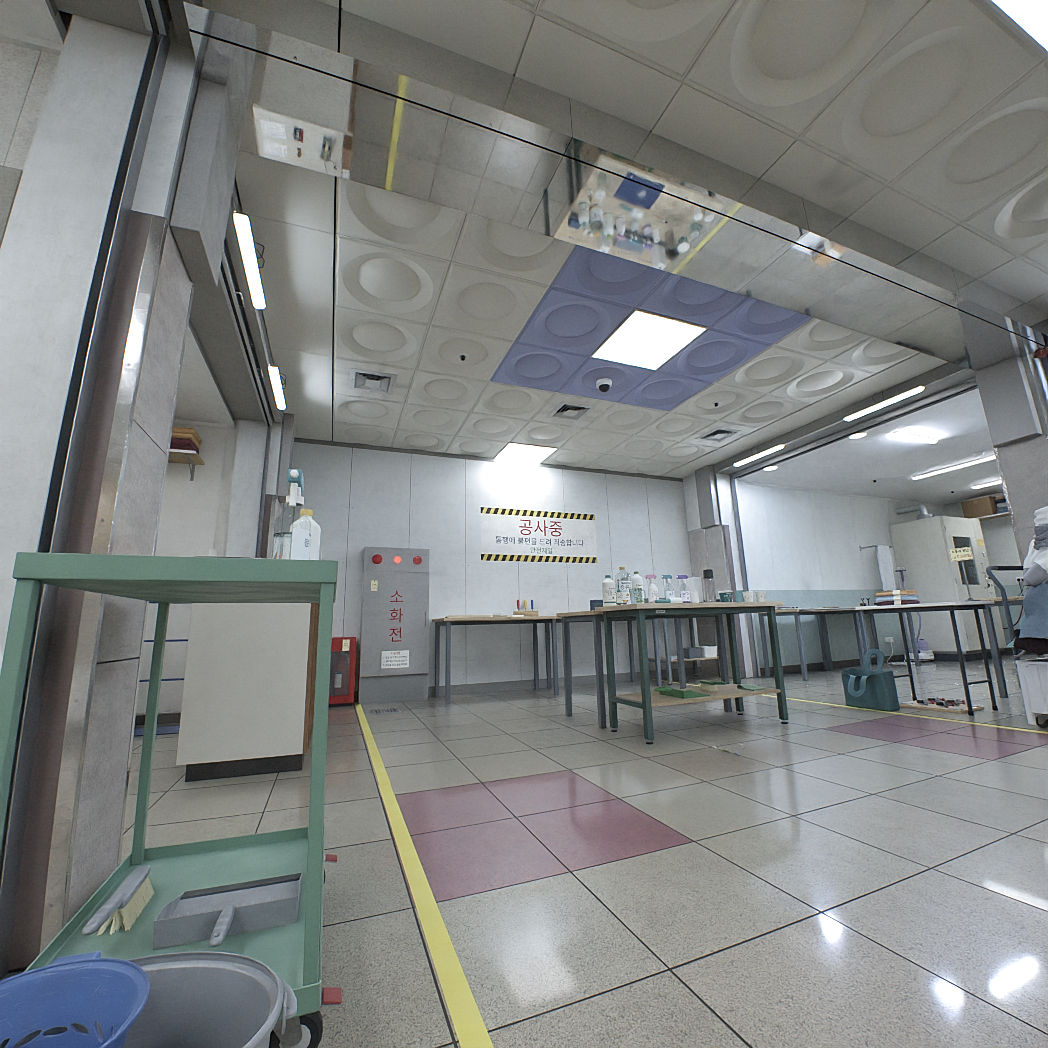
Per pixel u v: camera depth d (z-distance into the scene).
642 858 1.387
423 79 1.539
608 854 1.419
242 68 1.465
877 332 2.982
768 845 1.432
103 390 1.190
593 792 1.960
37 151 1.241
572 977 0.912
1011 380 3.278
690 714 3.545
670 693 3.025
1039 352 3.212
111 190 1.293
